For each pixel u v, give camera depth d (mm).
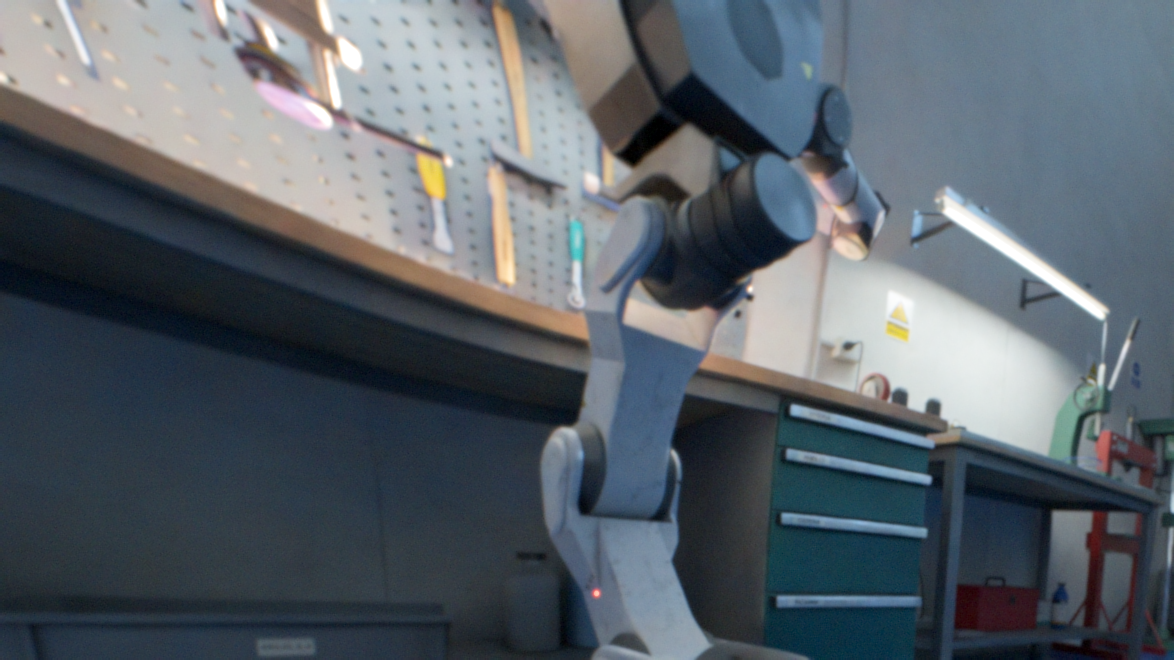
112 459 1087
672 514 914
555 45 1422
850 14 1998
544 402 1423
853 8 2026
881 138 2207
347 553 1264
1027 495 3133
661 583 831
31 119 639
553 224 1448
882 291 2366
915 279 2488
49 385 1053
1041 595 3419
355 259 755
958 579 3007
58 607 959
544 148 1418
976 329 2832
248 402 1160
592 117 667
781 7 674
